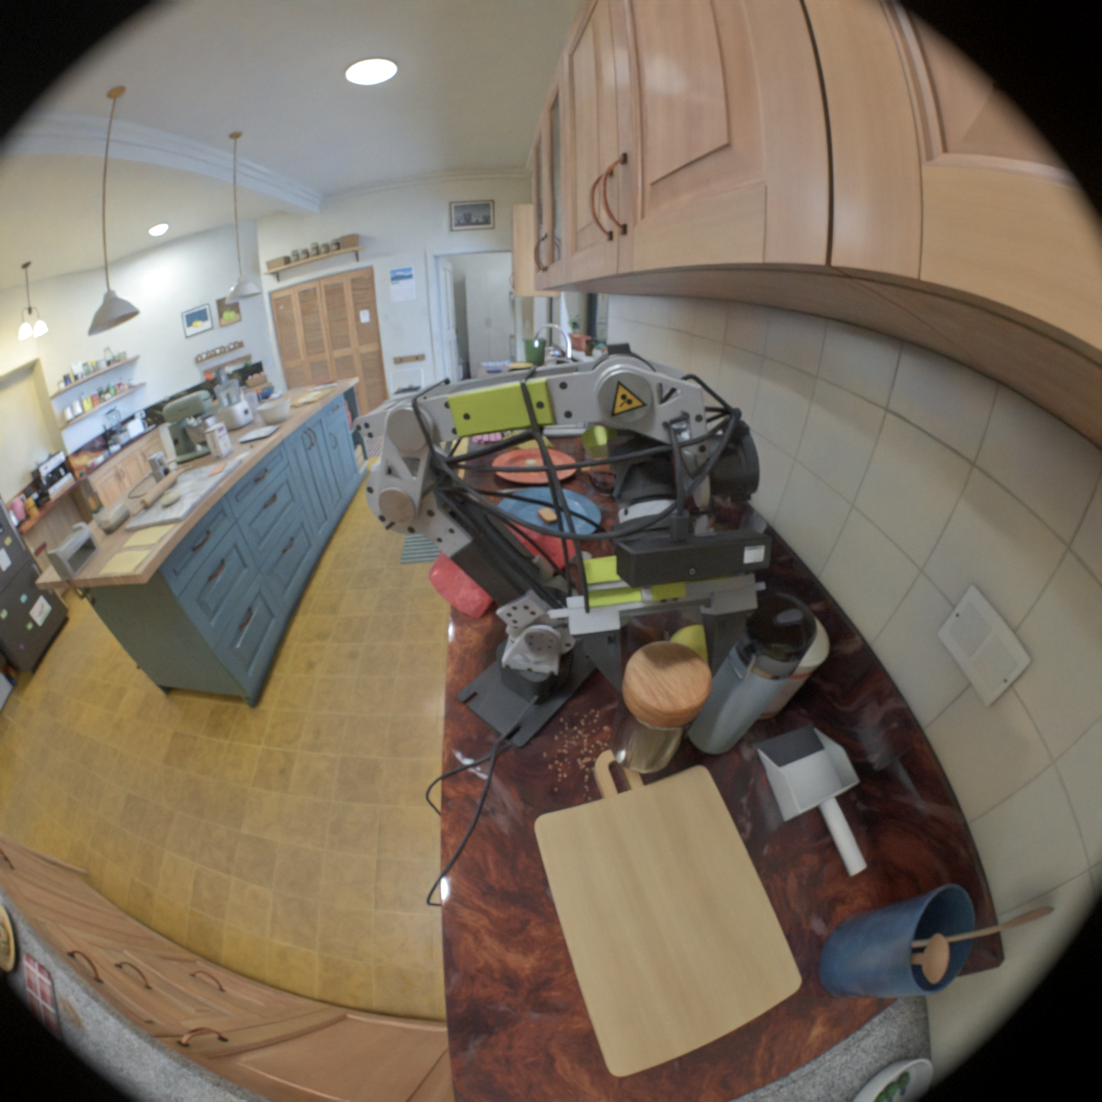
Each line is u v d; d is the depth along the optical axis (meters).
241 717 1.349
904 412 0.292
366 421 0.319
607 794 0.407
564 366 0.314
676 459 0.245
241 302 3.085
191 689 1.313
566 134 0.490
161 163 0.622
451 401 0.291
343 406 2.589
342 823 1.055
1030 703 0.115
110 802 0.803
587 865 0.336
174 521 1.009
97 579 0.765
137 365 2.445
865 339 0.321
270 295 3.306
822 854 0.296
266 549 1.600
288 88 0.665
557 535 0.262
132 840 0.719
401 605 1.959
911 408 0.279
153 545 0.897
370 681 1.573
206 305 2.766
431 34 0.541
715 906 0.273
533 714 0.511
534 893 0.323
